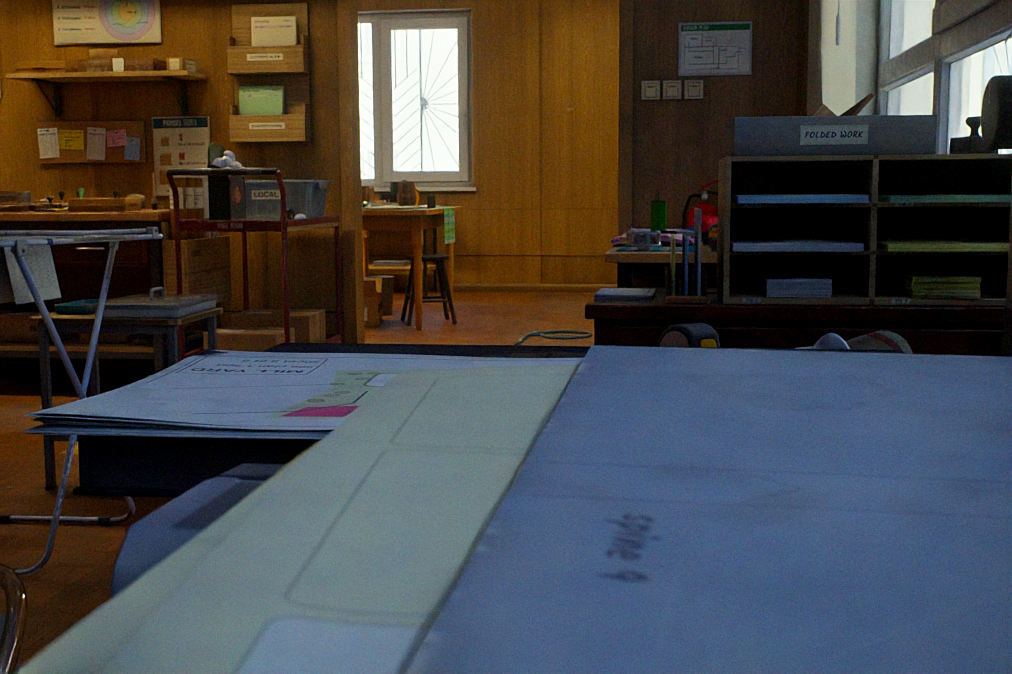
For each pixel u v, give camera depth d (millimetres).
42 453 4120
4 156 5841
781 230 2294
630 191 5449
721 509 256
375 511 260
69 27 5710
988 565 221
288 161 5657
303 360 895
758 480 279
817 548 230
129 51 5697
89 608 2590
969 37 3301
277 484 282
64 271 5871
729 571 218
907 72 4149
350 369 857
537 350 977
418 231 7548
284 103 5595
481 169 10353
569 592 207
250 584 213
